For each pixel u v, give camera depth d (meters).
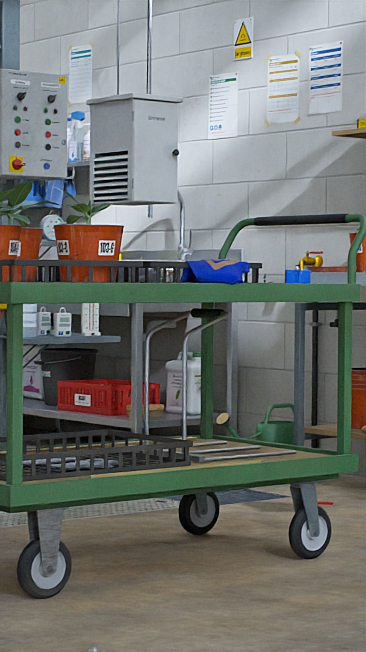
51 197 7.797
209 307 4.975
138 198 5.952
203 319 4.983
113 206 7.747
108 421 6.771
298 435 6.001
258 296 4.237
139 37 7.555
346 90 6.426
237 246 6.993
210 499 4.928
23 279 3.820
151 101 5.978
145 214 7.537
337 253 6.482
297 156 6.668
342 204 6.454
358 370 5.924
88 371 7.417
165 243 7.414
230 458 4.431
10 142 5.697
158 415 6.856
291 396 6.720
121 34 7.673
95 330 5.909
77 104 7.986
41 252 7.285
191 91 7.240
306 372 6.643
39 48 8.261
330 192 6.510
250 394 6.936
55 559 3.920
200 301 4.109
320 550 4.510
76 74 7.987
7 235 4.033
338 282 5.792
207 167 7.154
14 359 3.769
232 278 4.158
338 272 5.791
